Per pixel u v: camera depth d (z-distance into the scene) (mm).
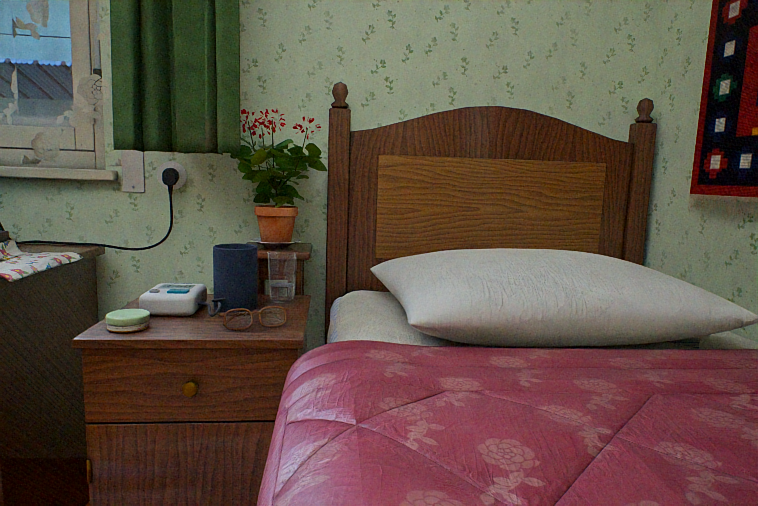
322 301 1586
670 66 1515
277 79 1479
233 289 1109
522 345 998
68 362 1320
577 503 474
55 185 1463
